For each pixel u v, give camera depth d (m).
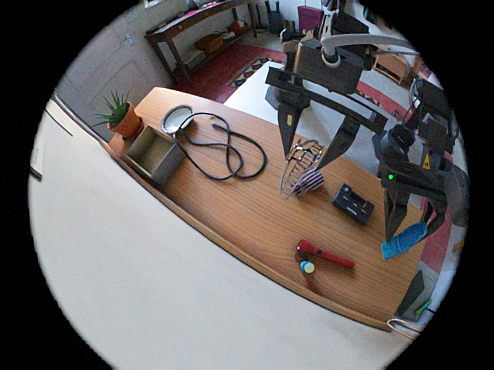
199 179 0.531
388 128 0.660
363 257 0.404
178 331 0.067
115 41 0.748
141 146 0.571
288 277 0.422
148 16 0.883
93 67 0.755
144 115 0.667
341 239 0.429
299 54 0.098
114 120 0.525
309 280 0.411
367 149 0.646
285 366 0.072
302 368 0.073
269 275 0.384
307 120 0.719
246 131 0.558
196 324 0.083
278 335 0.119
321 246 0.432
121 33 0.724
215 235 0.427
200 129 0.587
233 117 0.582
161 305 0.080
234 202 0.497
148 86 1.446
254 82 0.828
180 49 1.609
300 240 0.436
